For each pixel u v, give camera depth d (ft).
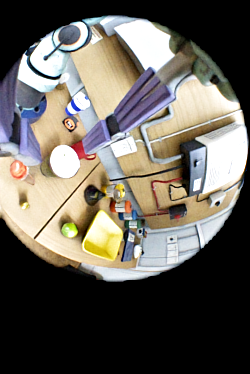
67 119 1.101
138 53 0.647
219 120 0.812
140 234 2.059
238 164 0.542
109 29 0.614
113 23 0.487
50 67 0.343
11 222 0.849
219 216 1.274
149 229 2.680
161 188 1.633
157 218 2.087
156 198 1.689
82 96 1.126
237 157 0.538
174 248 1.418
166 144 1.299
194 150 0.852
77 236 0.718
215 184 0.830
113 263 0.824
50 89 0.508
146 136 1.288
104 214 1.104
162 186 1.608
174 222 1.997
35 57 0.226
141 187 1.767
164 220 2.057
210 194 1.286
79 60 1.114
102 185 1.598
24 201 0.411
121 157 1.632
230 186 0.980
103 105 1.365
